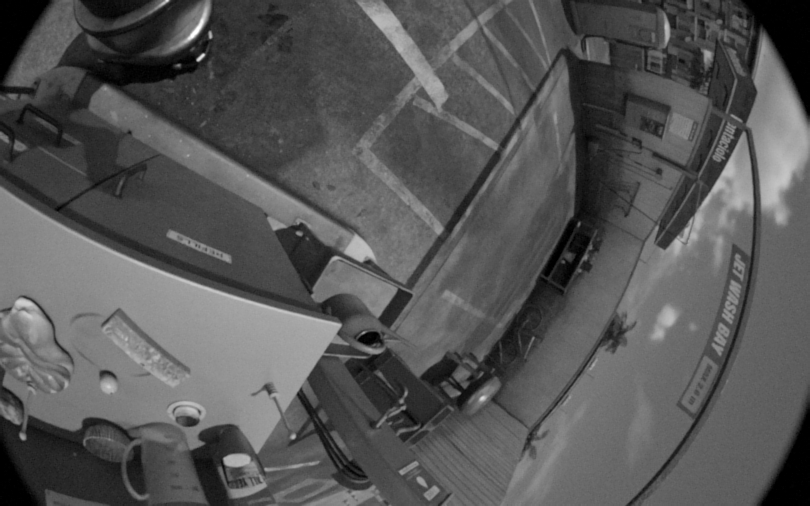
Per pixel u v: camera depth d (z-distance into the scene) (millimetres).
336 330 403
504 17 1209
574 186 4343
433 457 2349
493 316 4259
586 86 2530
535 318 5712
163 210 290
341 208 1334
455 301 2835
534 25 1417
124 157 281
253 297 287
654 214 3415
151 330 191
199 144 627
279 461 2278
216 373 279
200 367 257
